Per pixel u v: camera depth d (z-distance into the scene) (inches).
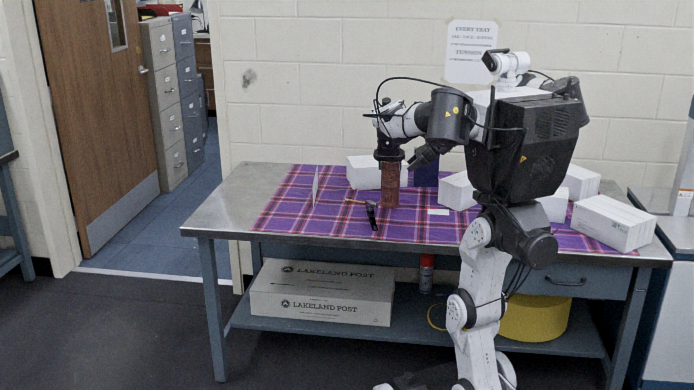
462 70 100.46
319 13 100.15
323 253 114.75
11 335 111.20
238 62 105.69
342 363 104.63
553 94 62.03
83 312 118.89
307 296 100.16
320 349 108.35
